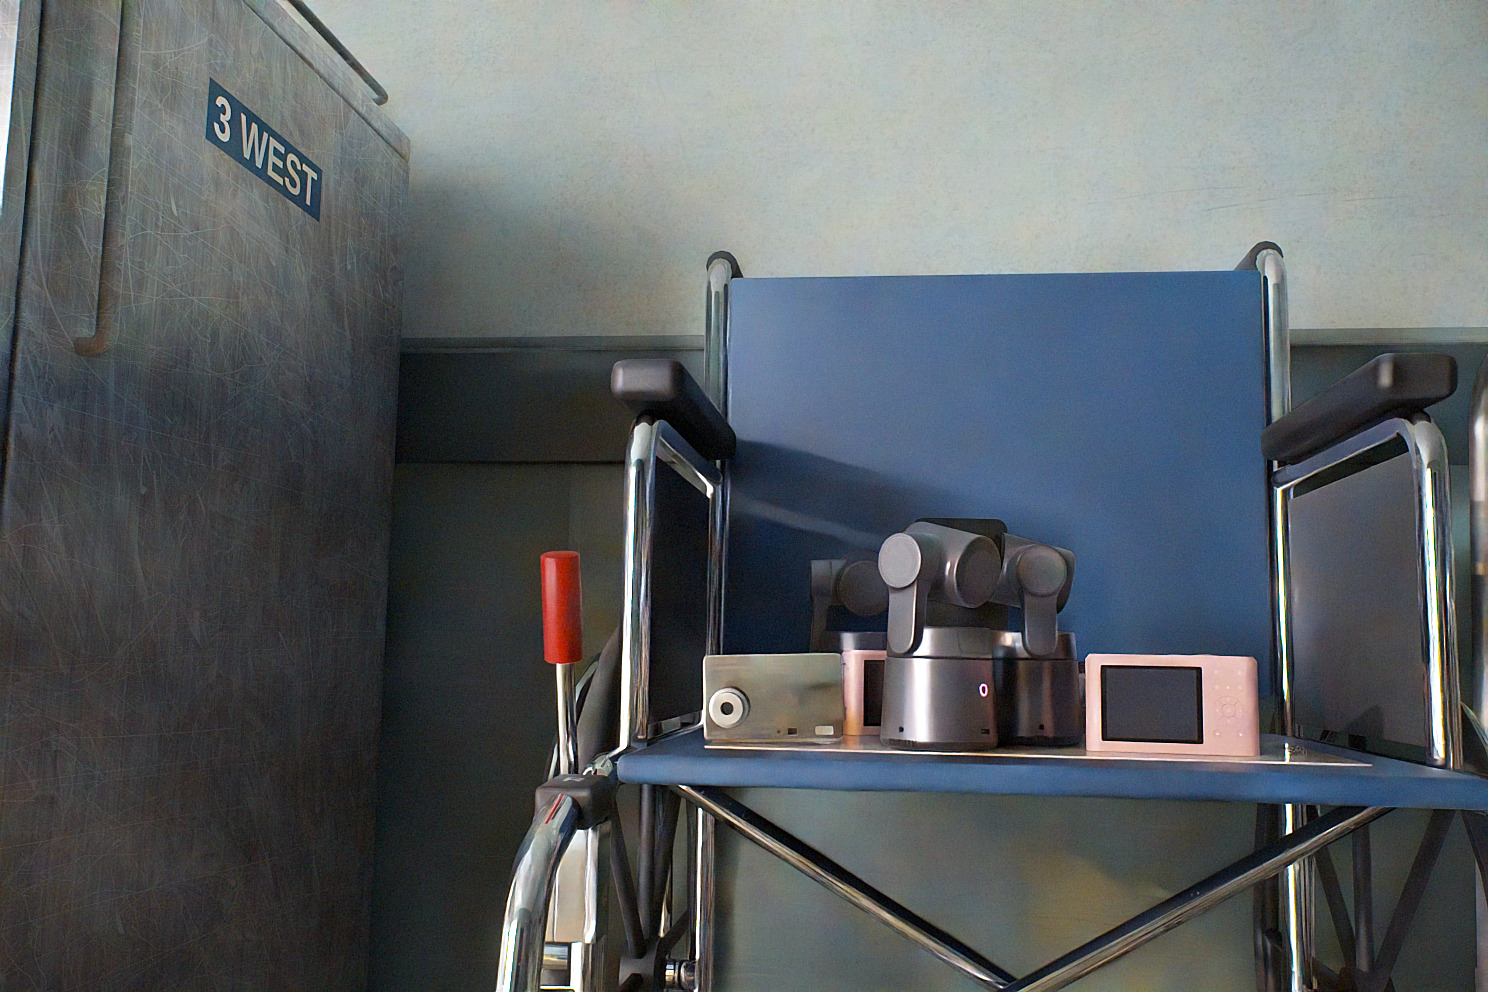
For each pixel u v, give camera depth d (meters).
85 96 0.869
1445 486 0.773
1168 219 1.442
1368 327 1.403
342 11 1.591
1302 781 0.677
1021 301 1.136
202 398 1.015
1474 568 1.190
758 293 1.164
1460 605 1.357
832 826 1.405
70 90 0.854
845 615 1.121
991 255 1.460
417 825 1.458
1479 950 1.176
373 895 1.454
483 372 1.494
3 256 0.795
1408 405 0.829
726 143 1.513
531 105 1.547
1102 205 1.453
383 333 1.364
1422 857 0.898
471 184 1.544
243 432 1.078
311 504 1.201
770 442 1.147
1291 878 1.049
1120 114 1.463
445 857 1.450
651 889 1.091
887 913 0.892
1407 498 0.816
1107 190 1.454
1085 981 1.355
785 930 1.397
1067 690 0.849
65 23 0.848
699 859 1.104
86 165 0.871
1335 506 0.953
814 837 1.405
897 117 1.493
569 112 1.540
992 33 1.492
